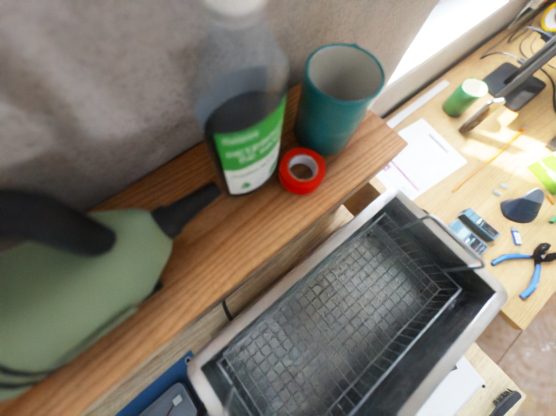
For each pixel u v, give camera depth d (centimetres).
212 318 47.5
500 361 127.9
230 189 26.0
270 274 50.9
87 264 16.6
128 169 26.9
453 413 44.0
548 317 136.6
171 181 29.1
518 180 79.0
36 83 16.0
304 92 24.4
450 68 100.4
